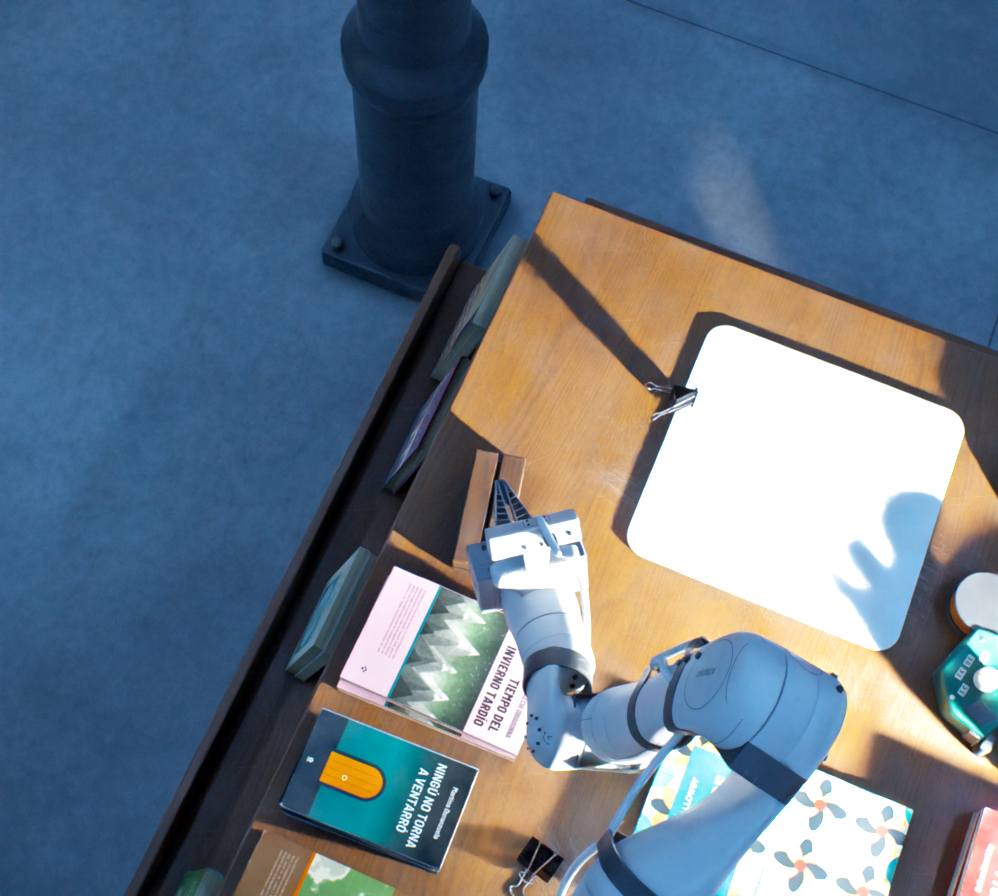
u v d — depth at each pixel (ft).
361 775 5.107
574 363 5.965
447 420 5.843
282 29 10.063
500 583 4.829
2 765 8.078
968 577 5.569
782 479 5.794
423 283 9.167
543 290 6.088
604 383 5.937
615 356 5.986
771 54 10.168
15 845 7.919
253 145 9.693
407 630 5.391
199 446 8.855
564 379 5.935
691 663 3.833
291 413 8.966
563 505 5.726
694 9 10.288
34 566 8.521
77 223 9.407
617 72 10.051
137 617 8.432
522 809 5.270
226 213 9.485
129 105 9.769
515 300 6.064
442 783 5.109
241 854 5.166
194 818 5.957
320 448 8.886
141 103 9.780
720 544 5.678
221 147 9.676
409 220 8.712
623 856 3.789
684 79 10.054
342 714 5.373
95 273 9.274
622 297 6.093
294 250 9.403
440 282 6.785
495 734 5.260
